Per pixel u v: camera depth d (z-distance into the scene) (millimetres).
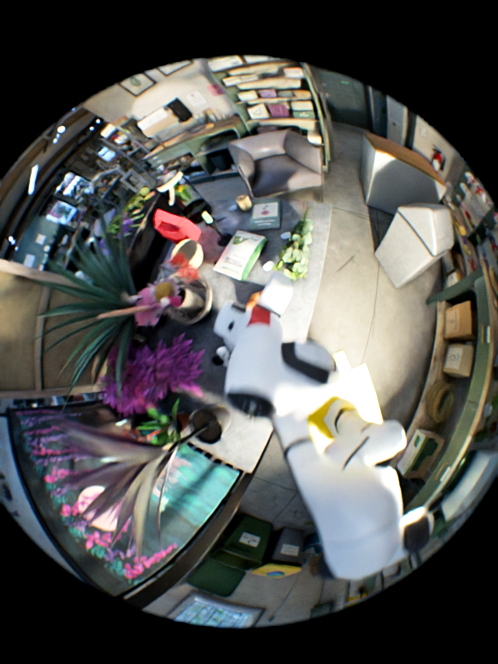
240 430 779
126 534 200
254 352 233
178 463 674
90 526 136
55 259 1682
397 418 970
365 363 1131
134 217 902
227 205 910
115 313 424
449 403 589
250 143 887
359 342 1160
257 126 914
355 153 1075
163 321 981
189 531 321
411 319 990
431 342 893
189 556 211
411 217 472
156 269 1061
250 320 281
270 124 865
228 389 220
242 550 763
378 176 673
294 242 665
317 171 879
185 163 1427
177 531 303
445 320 711
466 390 492
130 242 857
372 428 350
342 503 109
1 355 210
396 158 340
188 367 716
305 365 221
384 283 1093
